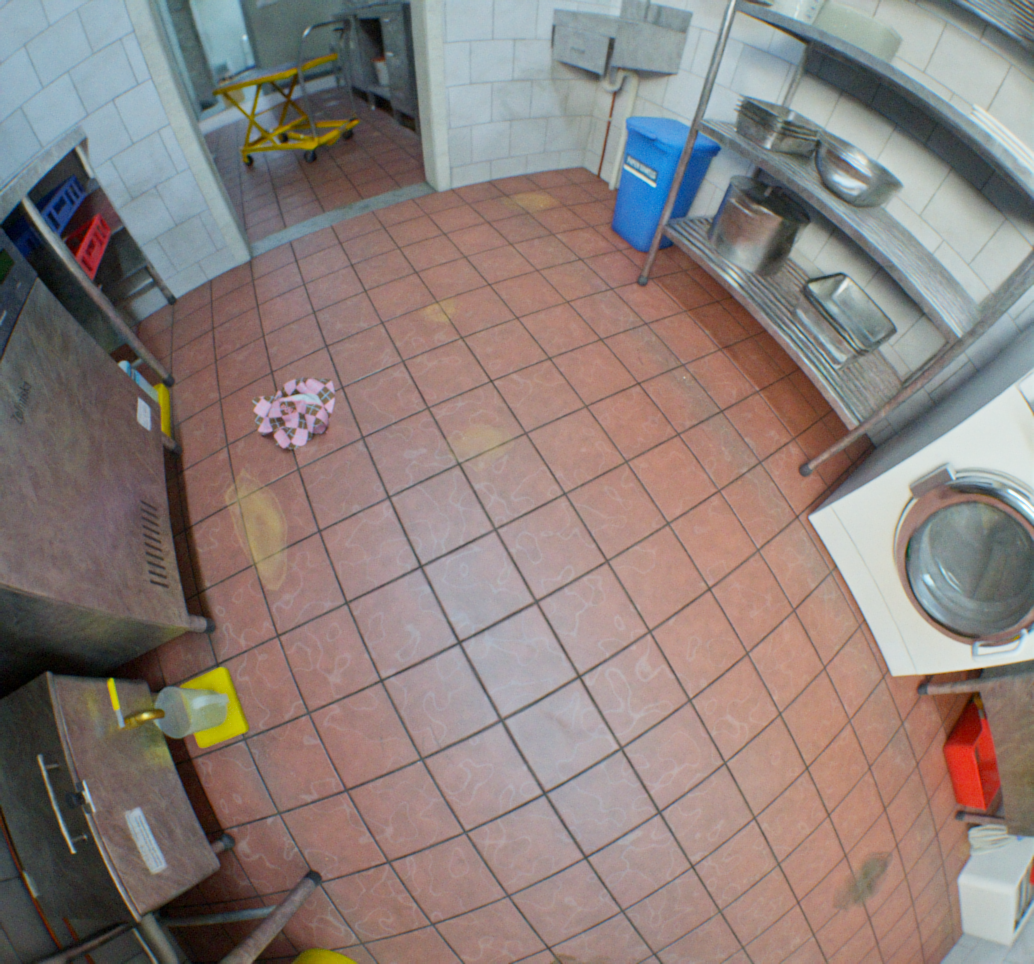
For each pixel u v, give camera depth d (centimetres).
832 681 82.0
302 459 102.9
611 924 59.4
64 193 59.1
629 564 94.5
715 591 92.1
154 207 94.4
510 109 132.6
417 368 115.3
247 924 52.9
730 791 72.5
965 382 67.9
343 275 133.0
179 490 98.1
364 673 82.9
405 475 101.8
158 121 68.7
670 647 86.8
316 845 65.7
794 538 97.9
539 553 95.1
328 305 126.3
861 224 58.6
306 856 64.2
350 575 91.5
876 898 50.7
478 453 104.8
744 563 95.0
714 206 127.1
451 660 85.0
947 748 66.6
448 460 103.8
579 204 157.3
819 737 76.2
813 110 67.5
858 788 68.7
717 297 135.3
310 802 70.0
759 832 67.3
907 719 75.1
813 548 96.8
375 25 161.8
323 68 303.3
